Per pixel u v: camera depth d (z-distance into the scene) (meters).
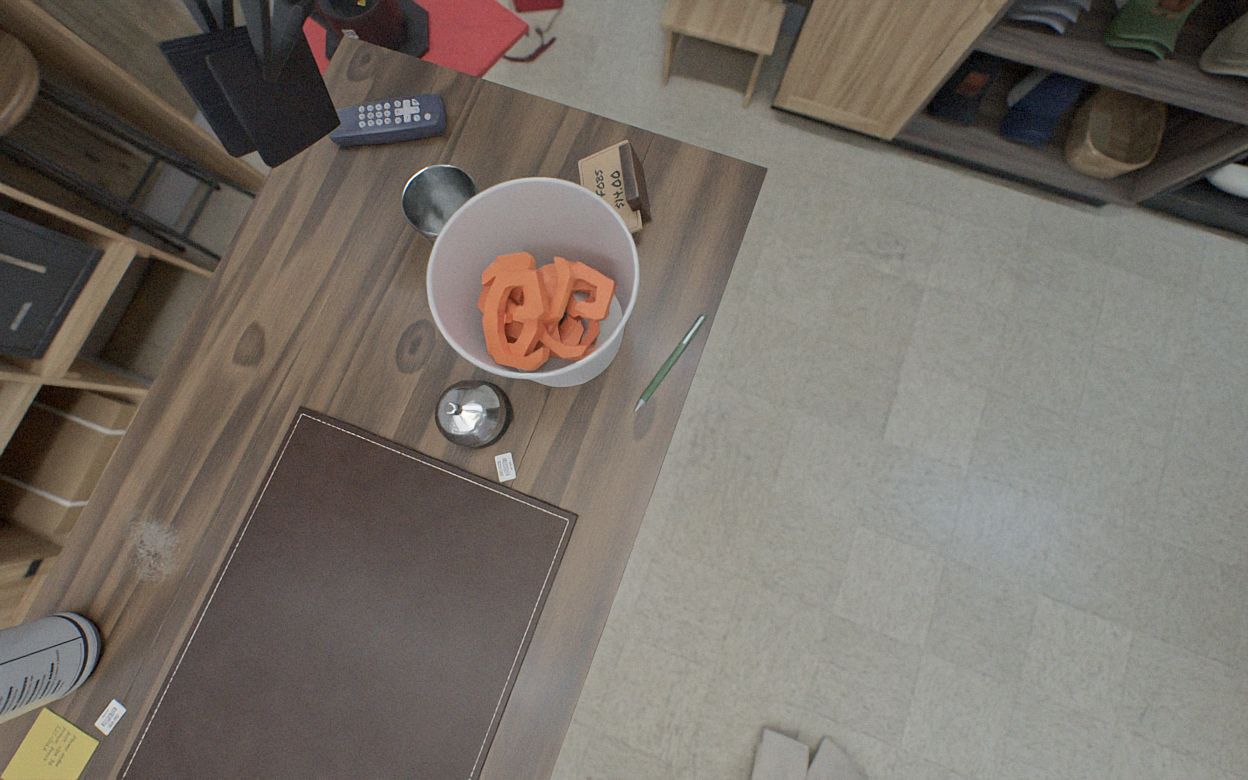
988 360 1.369
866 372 1.373
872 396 1.360
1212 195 1.311
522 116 0.511
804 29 1.174
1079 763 1.183
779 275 1.434
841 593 1.269
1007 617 1.247
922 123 1.391
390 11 0.707
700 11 1.327
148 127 1.310
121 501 0.450
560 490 0.439
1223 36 1.032
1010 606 1.251
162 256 1.213
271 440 0.456
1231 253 1.404
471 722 0.402
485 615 0.417
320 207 0.499
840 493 1.315
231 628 0.422
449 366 0.464
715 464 1.340
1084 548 1.271
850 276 1.426
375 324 0.474
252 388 0.466
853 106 1.341
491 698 0.405
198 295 1.479
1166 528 1.274
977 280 1.412
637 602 1.281
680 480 1.336
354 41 0.534
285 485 0.443
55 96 1.089
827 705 1.223
